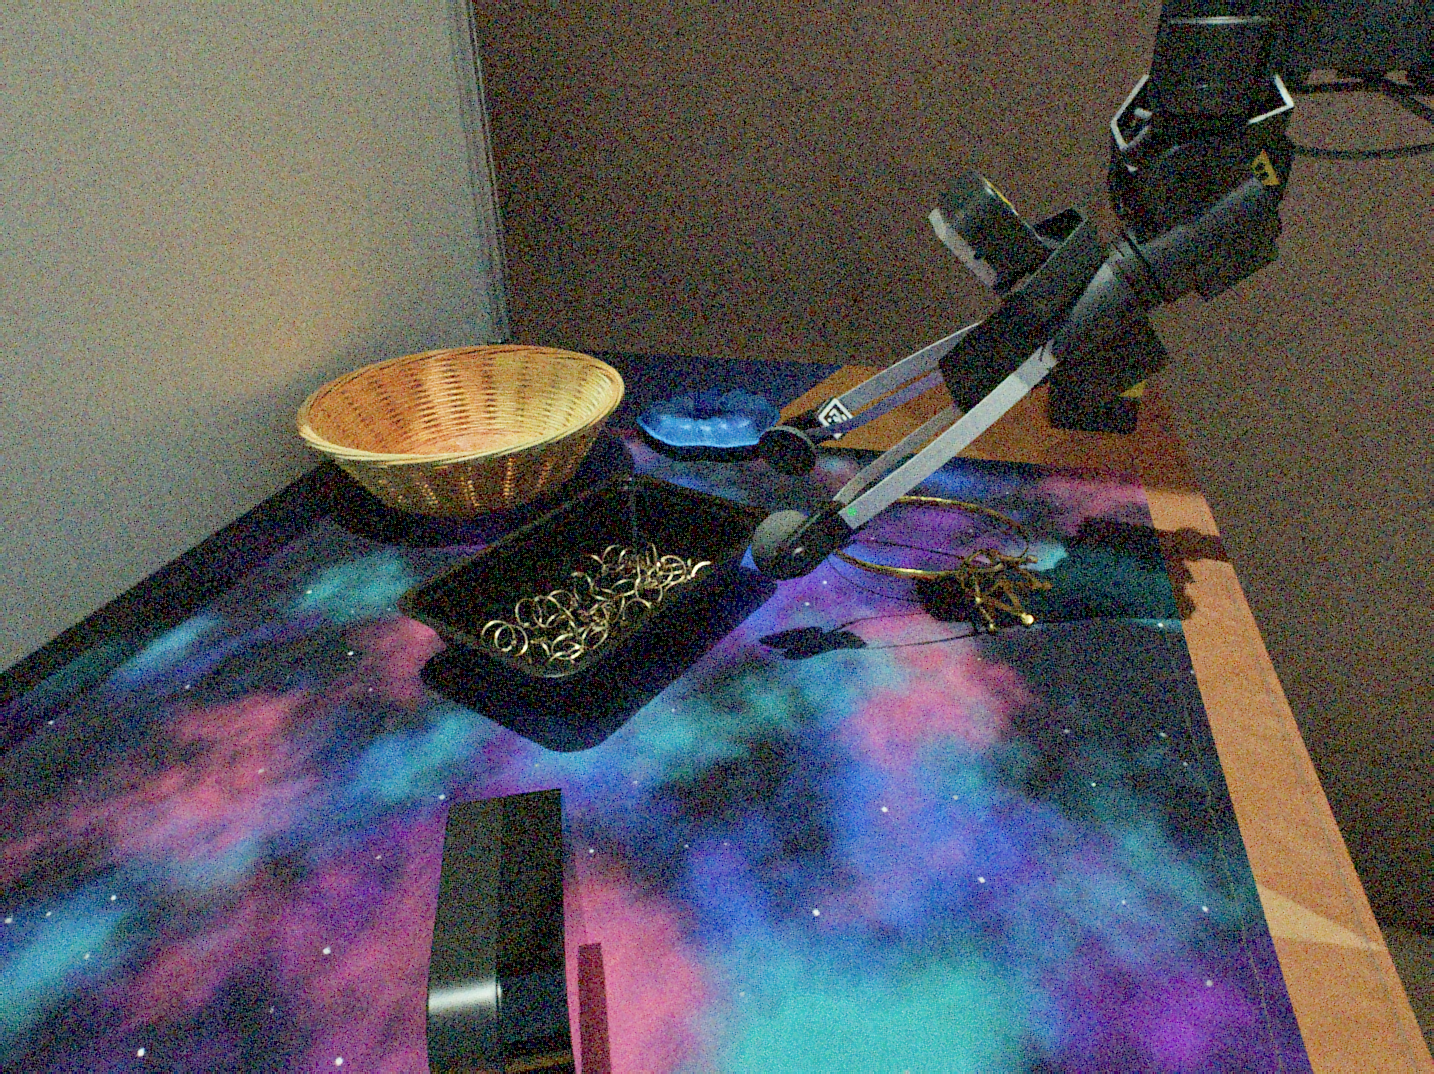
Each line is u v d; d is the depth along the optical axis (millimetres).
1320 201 856
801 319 1057
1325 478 970
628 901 379
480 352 817
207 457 660
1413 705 1058
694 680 506
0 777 454
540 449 632
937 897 377
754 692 495
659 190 1035
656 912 374
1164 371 967
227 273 659
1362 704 1075
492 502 672
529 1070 237
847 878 386
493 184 964
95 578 584
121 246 575
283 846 410
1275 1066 313
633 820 418
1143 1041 322
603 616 562
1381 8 433
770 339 1080
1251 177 420
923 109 918
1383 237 855
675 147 1008
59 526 556
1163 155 422
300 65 705
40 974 356
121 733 481
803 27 915
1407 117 808
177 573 626
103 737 478
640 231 1065
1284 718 466
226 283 659
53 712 498
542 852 278
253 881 394
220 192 645
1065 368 464
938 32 883
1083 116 880
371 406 770
